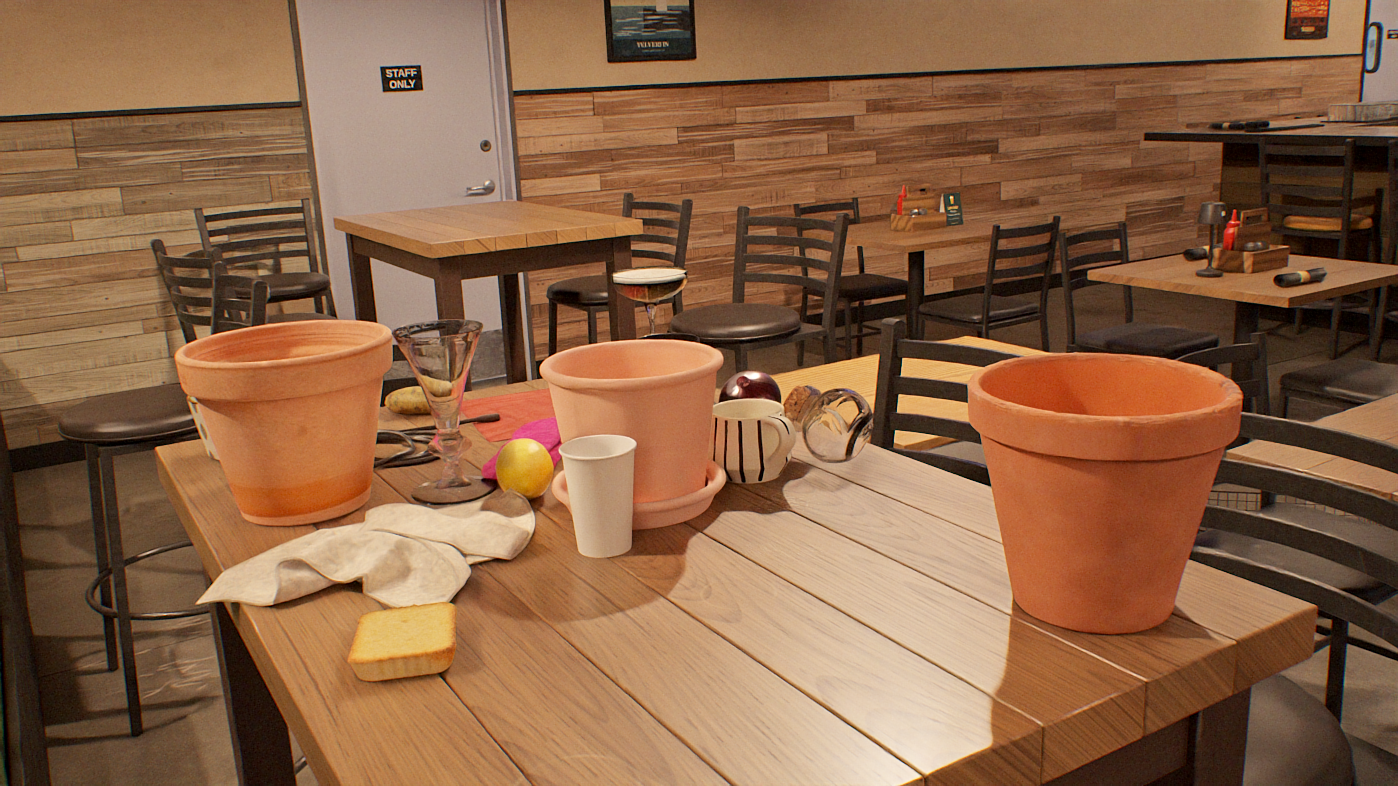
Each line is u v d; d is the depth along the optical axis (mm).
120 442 2707
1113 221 8174
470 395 1661
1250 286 3739
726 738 761
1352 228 5738
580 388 1085
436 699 828
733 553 1060
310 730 798
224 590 1031
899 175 7114
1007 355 1843
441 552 1032
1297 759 1194
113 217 4965
